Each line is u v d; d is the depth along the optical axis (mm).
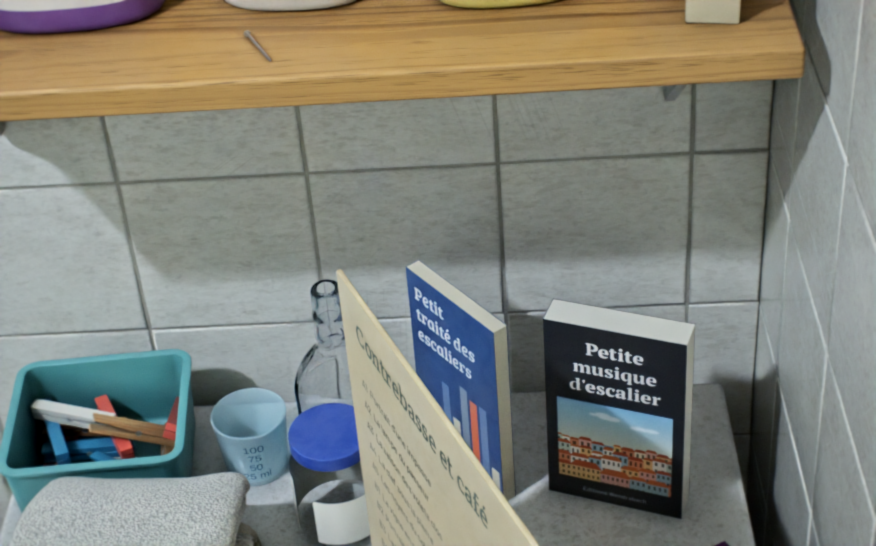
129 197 1328
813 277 1130
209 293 1387
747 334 1404
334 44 1053
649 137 1286
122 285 1383
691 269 1363
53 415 1358
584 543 1271
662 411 1224
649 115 1274
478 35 1049
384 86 1026
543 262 1361
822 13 1055
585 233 1342
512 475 1301
